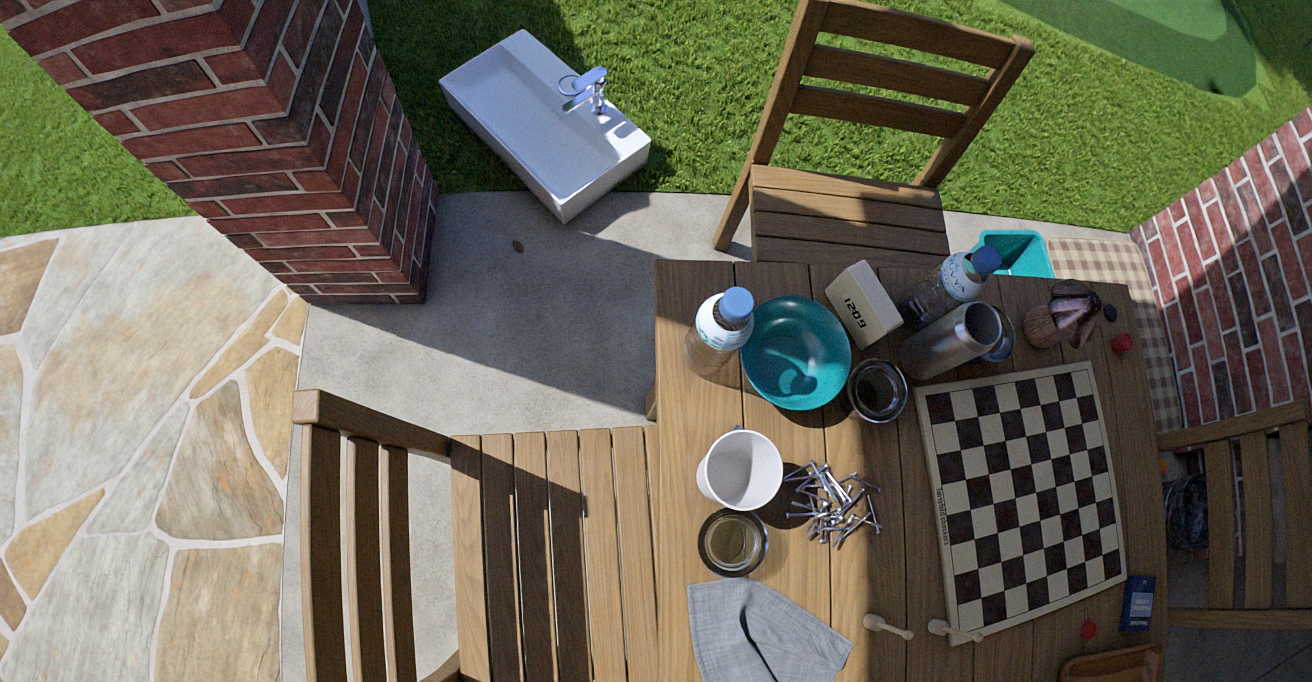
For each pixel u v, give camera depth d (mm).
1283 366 1024
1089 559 683
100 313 1546
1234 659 1236
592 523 989
